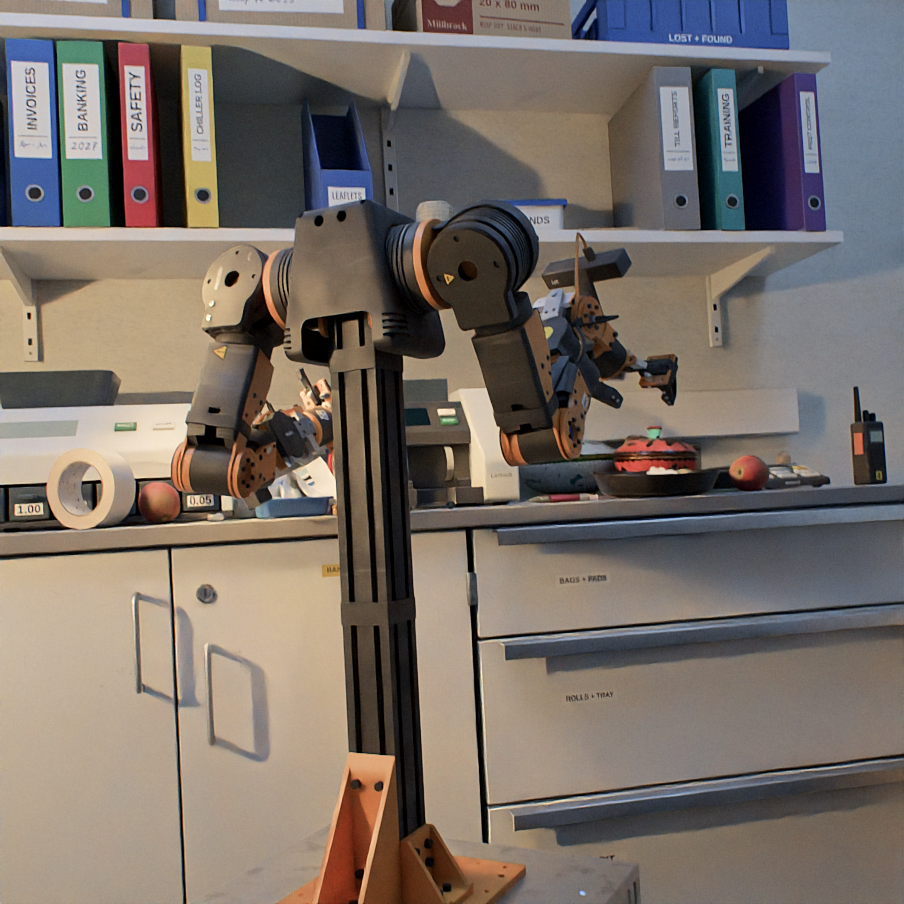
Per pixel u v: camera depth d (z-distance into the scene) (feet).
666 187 6.108
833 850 5.210
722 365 7.188
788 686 5.201
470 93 6.580
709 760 5.087
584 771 4.944
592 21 7.101
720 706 5.114
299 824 4.639
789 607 5.223
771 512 5.153
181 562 4.582
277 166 6.574
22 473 4.914
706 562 5.136
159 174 6.078
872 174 7.527
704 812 5.068
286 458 4.075
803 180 6.302
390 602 3.495
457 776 4.807
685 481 5.056
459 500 5.326
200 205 5.502
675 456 5.882
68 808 4.429
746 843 5.109
